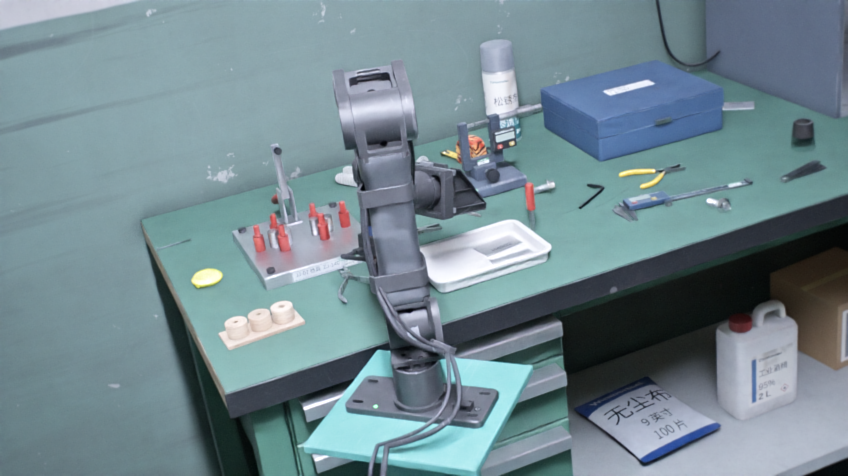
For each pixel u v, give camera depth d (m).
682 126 2.124
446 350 1.374
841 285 2.438
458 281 1.698
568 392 2.485
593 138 2.088
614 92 2.177
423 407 1.394
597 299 1.768
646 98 2.124
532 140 2.238
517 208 1.951
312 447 1.377
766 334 2.248
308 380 1.565
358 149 1.279
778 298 2.527
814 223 1.833
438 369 1.394
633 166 2.053
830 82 2.120
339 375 1.582
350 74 1.353
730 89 2.360
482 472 1.750
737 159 2.022
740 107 2.251
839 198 1.835
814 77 2.158
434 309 1.379
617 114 2.066
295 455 1.666
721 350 2.294
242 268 1.873
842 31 2.066
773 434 2.257
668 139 2.123
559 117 2.208
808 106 2.198
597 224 1.852
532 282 1.699
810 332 2.465
